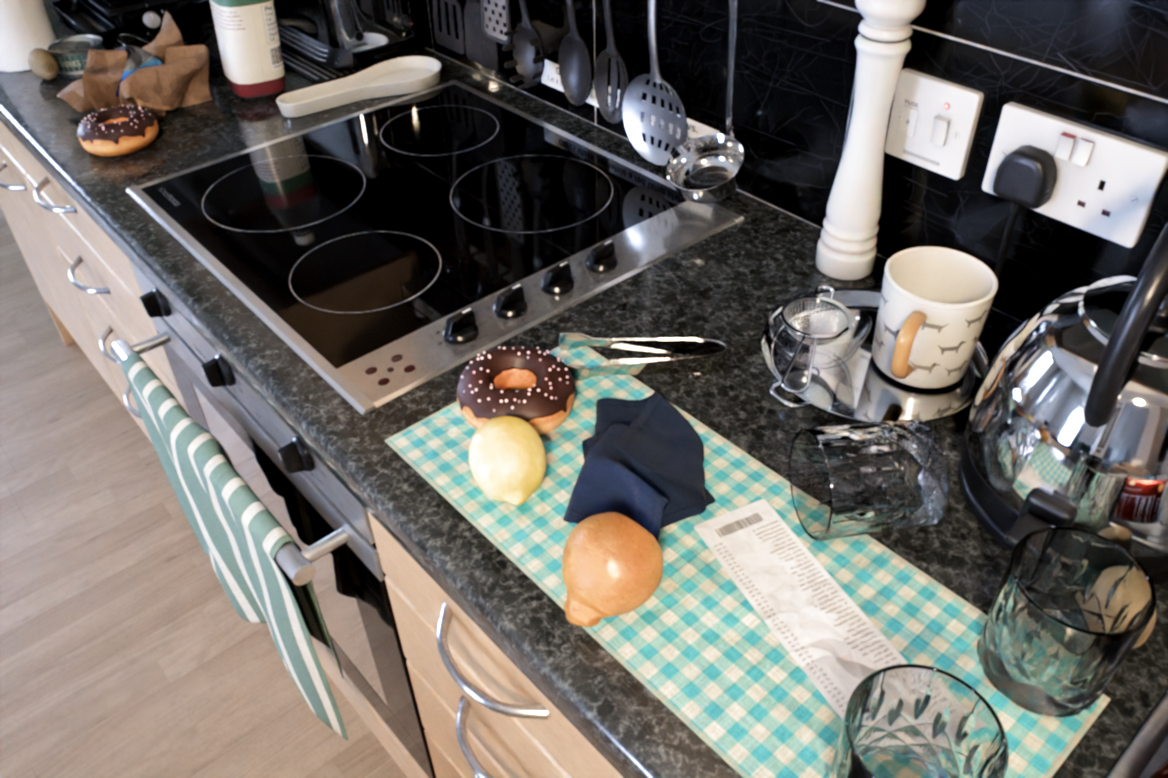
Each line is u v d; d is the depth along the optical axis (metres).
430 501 0.744
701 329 0.916
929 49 0.861
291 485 1.060
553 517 0.727
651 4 1.018
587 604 0.624
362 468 0.774
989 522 0.699
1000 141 0.838
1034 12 0.773
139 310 1.321
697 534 0.711
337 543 0.950
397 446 0.792
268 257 1.025
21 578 1.838
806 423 0.808
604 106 1.196
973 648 0.628
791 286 0.972
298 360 0.888
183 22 1.663
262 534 0.949
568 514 0.713
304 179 1.168
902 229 0.974
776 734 0.583
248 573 1.125
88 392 2.287
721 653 0.629
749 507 0.731
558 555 0.698
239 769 1.524
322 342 0.903
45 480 2.051
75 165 1.223
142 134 1.234
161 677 1.661
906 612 0.652
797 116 1.013
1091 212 0.803
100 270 1.435
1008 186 0.828
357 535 0.929
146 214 1.115
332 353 0.889
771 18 0.981
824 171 1.018
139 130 1.231
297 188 1.150
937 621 0.646
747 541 0.704
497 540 0.710
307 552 0.934
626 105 1.140
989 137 0.854
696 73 1.098
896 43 0.827
